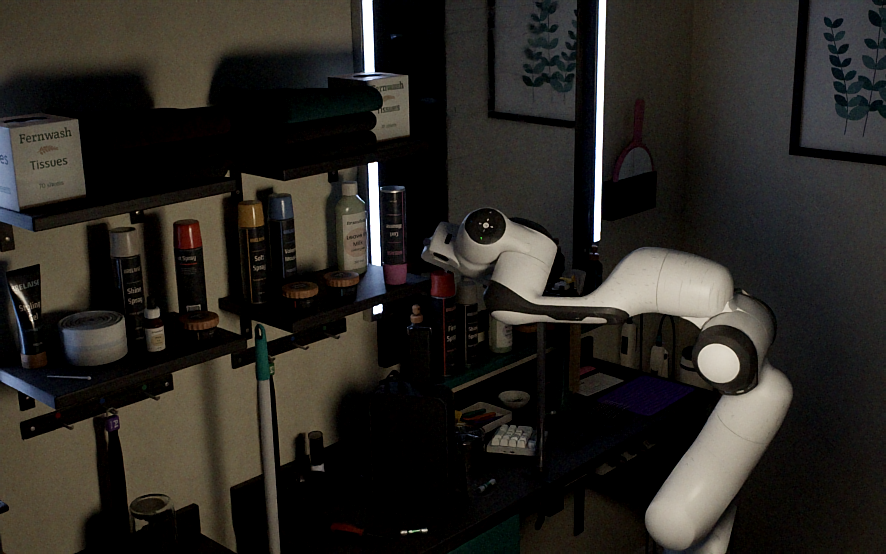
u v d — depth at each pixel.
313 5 2.238
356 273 2.204
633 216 3.211
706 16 3.217
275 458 2.338
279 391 2.362
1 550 1.548
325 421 2.476
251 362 2.279
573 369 2.486
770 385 1.863
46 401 1.752
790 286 3.222
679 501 1.938
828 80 3.002
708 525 1.950
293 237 2.196
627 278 1.903
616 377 3.010
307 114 1.976
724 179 3.292
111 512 2.114
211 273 2.179
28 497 1.982
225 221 2.180
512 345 2.747
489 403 2.856
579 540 3.323
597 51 2.892
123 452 2.109
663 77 3.191
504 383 2.885
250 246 2.125
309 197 2.323
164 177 1.810
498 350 2.723
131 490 2.138
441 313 2.543
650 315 3.378
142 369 1.838
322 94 2.009
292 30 2.212
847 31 2.939
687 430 2.967
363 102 2.064
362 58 2.318
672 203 3.350
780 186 3.175
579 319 1.950
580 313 1.932
